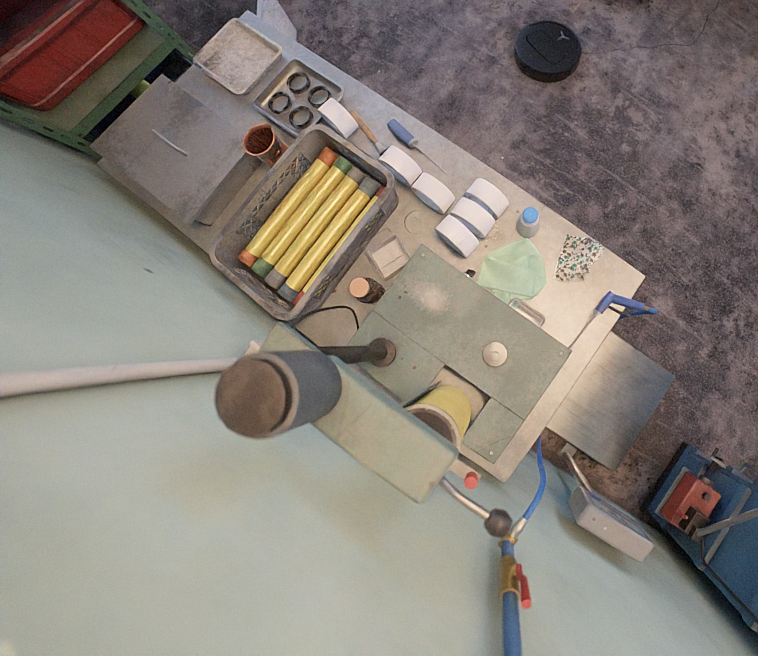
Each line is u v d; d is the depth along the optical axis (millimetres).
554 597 623
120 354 457
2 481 269
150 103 975
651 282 1929
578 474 1416
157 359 500
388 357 903
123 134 958
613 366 1781
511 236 1075
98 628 232
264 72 1087
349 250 968
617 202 1976
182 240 1032
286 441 550
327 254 1027
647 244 1954
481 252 1064
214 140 971
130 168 947
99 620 235
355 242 971
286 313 884
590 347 1047
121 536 281
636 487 1786
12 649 209
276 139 953
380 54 2020
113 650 228
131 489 317
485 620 463
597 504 998
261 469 455
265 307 883
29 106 1002
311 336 1006
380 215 1050
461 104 2002
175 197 943
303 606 325
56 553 251
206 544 317
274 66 1108
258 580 319
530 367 932
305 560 374
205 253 1080
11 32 1041
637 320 1898
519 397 920
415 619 394
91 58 1029
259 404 336
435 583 474
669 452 1818
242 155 970
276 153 971
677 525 1267
